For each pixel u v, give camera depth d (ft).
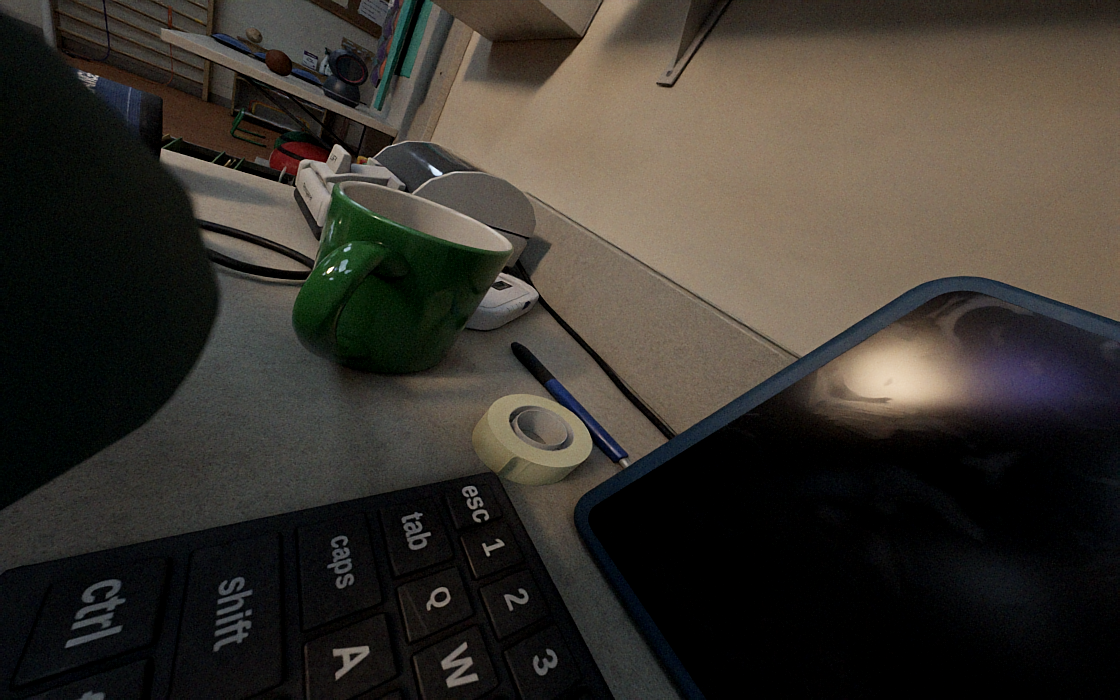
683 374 0.881
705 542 0.407
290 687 0.254
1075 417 0.309
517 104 1.844
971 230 0.604
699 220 0.985
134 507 0.328
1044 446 0.311
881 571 0.330
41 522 0.295
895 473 0.351
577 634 0.352
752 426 0.429
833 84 0.786
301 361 0.570
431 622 0.311
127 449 0.366
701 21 1.034
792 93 0.847
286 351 0.575
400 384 0.619
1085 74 0.538
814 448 0.391
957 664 0.289
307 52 11.878
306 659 0.265
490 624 0.329
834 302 0.733
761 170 0.878
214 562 0.292
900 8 0.715
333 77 3.218
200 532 0.312
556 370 0.904
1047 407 0.319
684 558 0.411
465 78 2.437
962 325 0.370
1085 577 0.275
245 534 0.321
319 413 0.499
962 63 0.639
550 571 0.440
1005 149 0.588
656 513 0.444
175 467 0.370
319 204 0.917
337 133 14.017
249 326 0.589
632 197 1.178
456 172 0.968
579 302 1.193
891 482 0.350
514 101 1.872
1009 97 0.592
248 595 0.283
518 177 1.740
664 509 0.441
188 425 0.412
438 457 0.519
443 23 2.757
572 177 1.427
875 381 0.387
